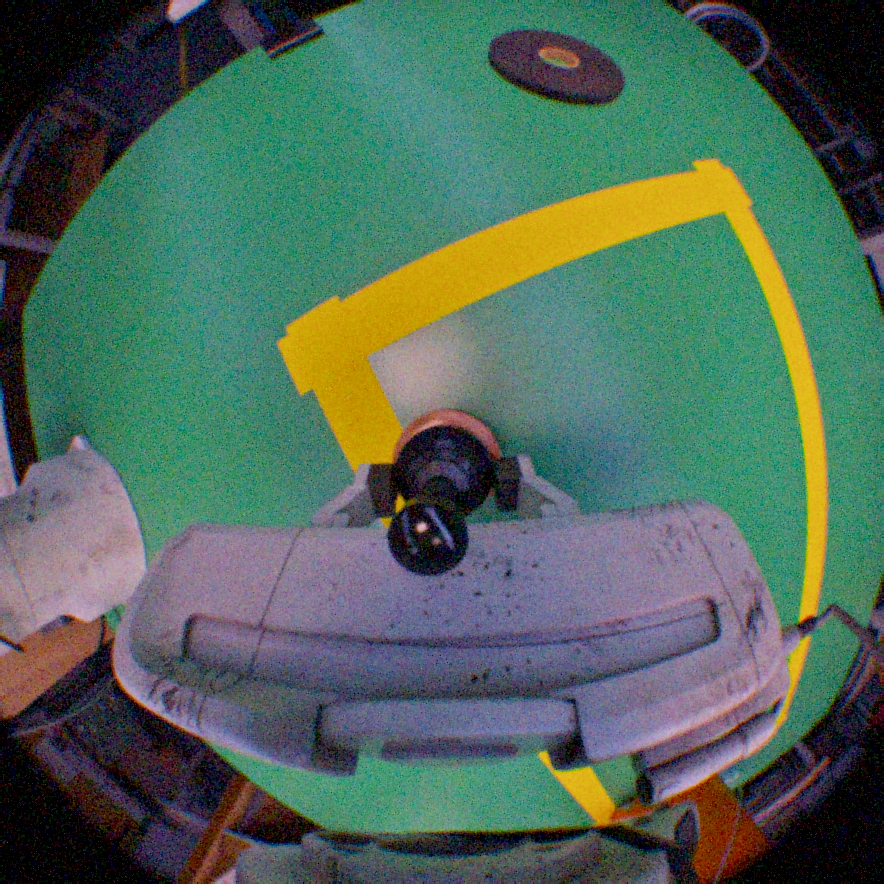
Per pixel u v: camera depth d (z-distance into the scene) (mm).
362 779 257
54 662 423
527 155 171
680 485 193
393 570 89
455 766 62
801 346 170
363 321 192
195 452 211
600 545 90
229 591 81
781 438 182
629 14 118
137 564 220
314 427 202
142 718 1493
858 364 160
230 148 177
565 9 129
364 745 52
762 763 252
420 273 187
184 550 92
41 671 341
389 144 175
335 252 188
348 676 65
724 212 162
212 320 198
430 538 78
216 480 212
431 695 61
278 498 210
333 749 64
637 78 145
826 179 125
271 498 211
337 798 273
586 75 142
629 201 170
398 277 188
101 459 215
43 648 407
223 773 1528
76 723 794
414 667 68
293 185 182
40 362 218
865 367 159
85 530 167
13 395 596
